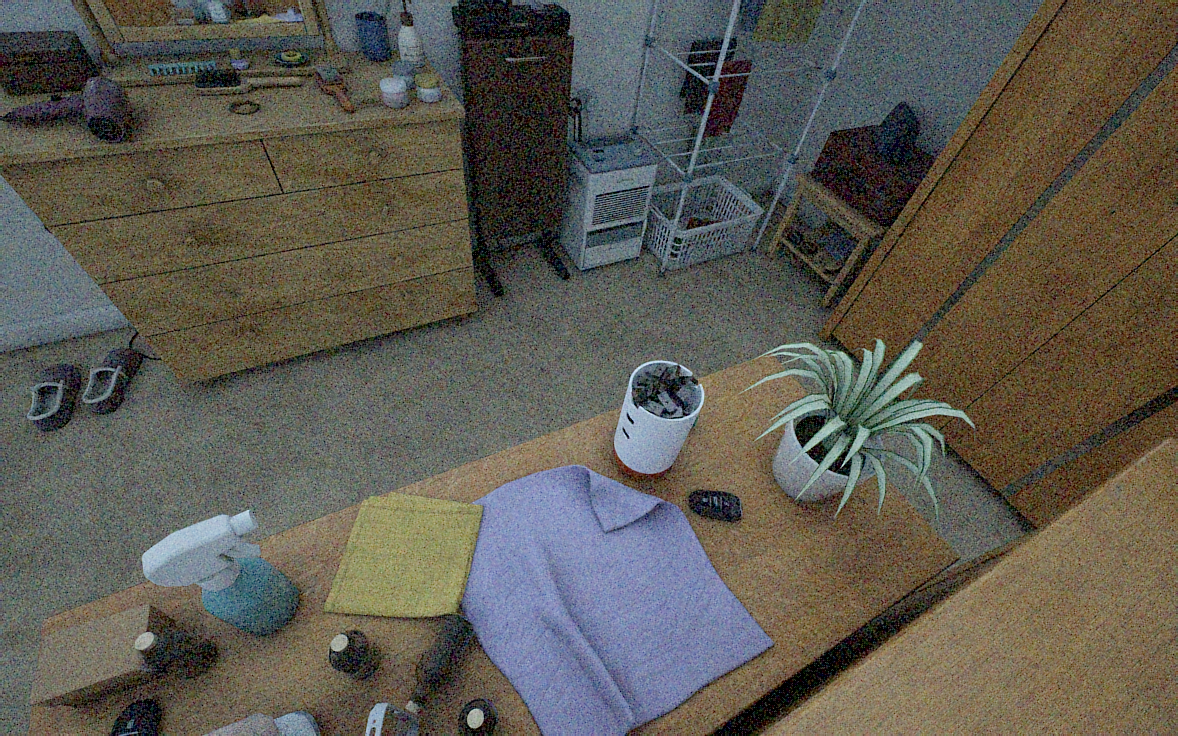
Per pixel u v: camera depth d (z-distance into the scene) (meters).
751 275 2.435
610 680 0.551
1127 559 0.480
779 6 1.649
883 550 0.720
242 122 1.185
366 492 1.521
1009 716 0.382
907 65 2.123
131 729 0.493
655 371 0.652
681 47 2.040
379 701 0.542
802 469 0.693
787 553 0.701
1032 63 1.308
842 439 0.589
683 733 0.554
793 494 0.751
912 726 0.370
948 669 0.398
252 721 0.413
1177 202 1.133
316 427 1.643
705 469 0.774
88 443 1.522
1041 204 1.382
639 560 0.670
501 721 0.543
